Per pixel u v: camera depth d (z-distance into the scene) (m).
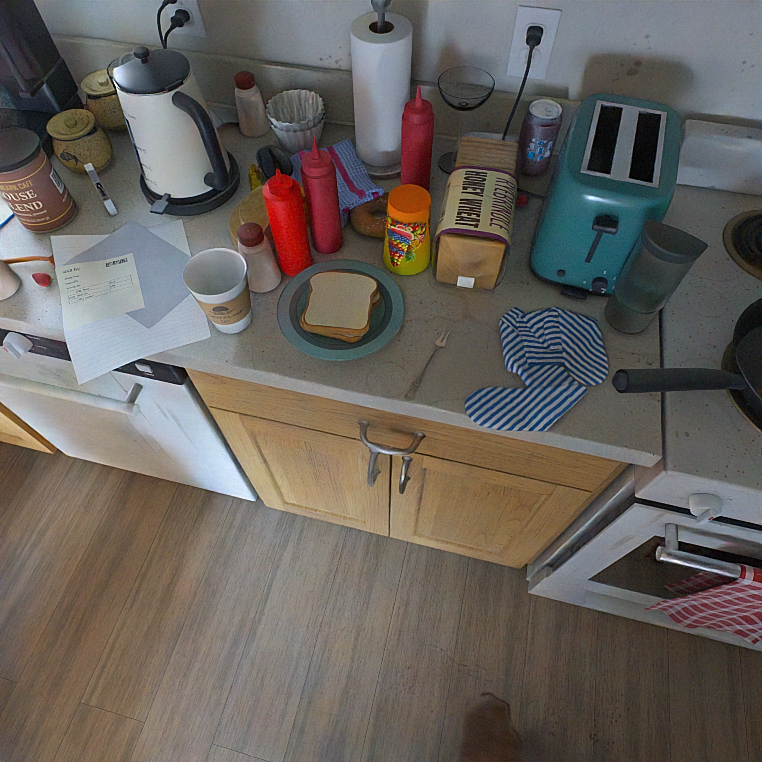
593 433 0.760
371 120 0.964
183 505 1.655
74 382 1.114
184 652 1.447
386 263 0.921
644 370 0.691
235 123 1.138
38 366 1.089
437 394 0.795
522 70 0.976
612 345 0.837
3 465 1.730
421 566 1.554
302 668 1.424
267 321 0.868
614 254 0.803
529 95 1.007
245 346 0.844
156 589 1.530
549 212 0.812
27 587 1.537
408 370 0.817
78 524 1.628
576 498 0.975
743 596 0.863
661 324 0.866
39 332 0.890
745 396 0.760
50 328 0.868
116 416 1.225
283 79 1.086
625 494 0.906
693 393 0.791
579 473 0.889
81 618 1.493
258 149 1.045
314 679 1.410
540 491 0.988
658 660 1.424
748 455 0.740
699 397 0.788
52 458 1.740
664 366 0.819
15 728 1.362
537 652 1.437
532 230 0.966
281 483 1.342
